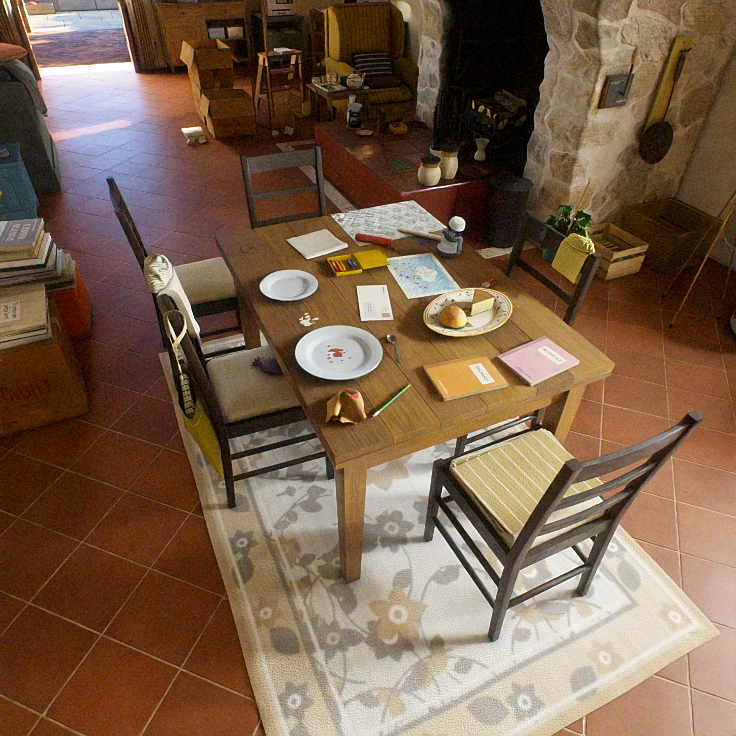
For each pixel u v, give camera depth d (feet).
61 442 7.913
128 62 26.015
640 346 9.974
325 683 5.529
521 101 13.373
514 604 5.600
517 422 7.667
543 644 5.872
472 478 5.547
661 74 10.653
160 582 6.333
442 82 14.575
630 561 6.643
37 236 8.573
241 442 7.955
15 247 8.257
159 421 8.278
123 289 11.024
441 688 5.518
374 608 6.127
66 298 9.209
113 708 5.341
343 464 4.680
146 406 8.513
